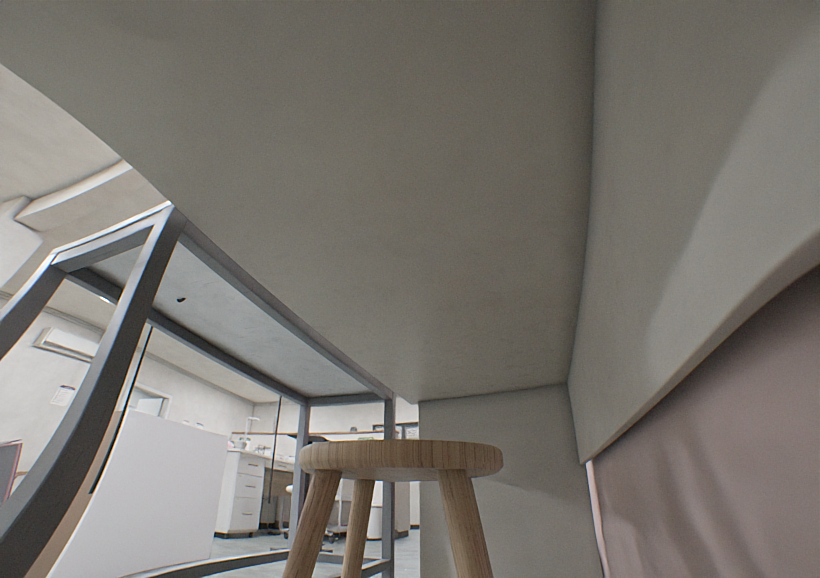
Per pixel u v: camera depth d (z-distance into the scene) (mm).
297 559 356
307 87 338
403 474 465
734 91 144
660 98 207
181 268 636
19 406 4408
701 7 155
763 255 145
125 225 529
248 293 657
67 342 4844
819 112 114
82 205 2704
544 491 1003
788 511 210
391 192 466
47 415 4630
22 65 305
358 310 725
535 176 441
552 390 1157
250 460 2974
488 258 586
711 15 150
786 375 189
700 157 179
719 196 169
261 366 1071
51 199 2802
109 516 1416
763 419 212
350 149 408
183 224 506
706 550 317
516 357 946
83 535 1339
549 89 339
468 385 1137
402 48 308
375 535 3234
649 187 262
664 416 391
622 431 505
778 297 185
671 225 236
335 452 396
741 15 136
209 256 559
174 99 334
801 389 181
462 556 337
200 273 652
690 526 342
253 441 4475
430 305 710
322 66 320
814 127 116
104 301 4668
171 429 1782
